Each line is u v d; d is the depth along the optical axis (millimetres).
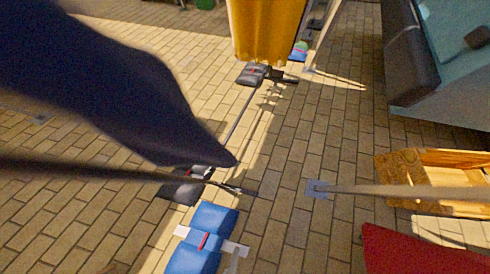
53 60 85
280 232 728
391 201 763
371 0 2101
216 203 791
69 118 113
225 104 1141
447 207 558
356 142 983
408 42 776
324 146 972
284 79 1237
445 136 1013
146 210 775
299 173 876
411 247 420
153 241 706
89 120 121
